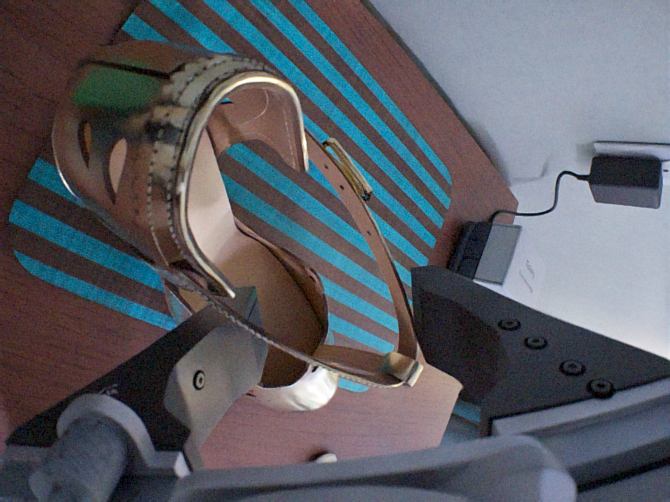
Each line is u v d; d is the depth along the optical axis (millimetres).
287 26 240
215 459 254
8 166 156
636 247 528
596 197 376
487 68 329
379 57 301
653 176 317
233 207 237
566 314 1142
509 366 79
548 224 590
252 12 223
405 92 327
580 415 62
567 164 416
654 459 56
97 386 88
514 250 366
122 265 198
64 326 183
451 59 337
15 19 145
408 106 332
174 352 101
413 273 135
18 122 156
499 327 94
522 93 340
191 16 199
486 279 372
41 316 175
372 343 342
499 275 365
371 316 335
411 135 336
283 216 262
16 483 61
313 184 274
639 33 220
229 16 214
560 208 523
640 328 950
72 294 184
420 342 133
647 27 213
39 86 159
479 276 378
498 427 64
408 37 330
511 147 434
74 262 181
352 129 290
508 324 93
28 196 163
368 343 338
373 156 309
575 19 238
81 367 191
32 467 65
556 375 73
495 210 465
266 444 283
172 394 89
